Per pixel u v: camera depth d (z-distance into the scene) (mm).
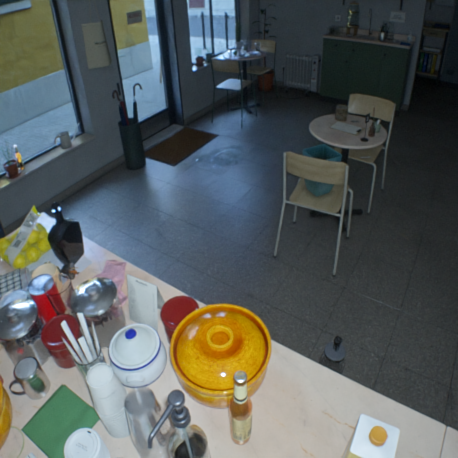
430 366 1893
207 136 4499
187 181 3682
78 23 3129
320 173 2194
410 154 3885
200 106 5033
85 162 3684
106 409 712
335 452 726
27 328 862
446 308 2200
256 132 4535
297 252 2746
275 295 2426
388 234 2833
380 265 2567
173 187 3608
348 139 2507
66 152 3432
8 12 4802
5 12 4739
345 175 2123
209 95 5131
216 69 4468
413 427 745
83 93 3454
